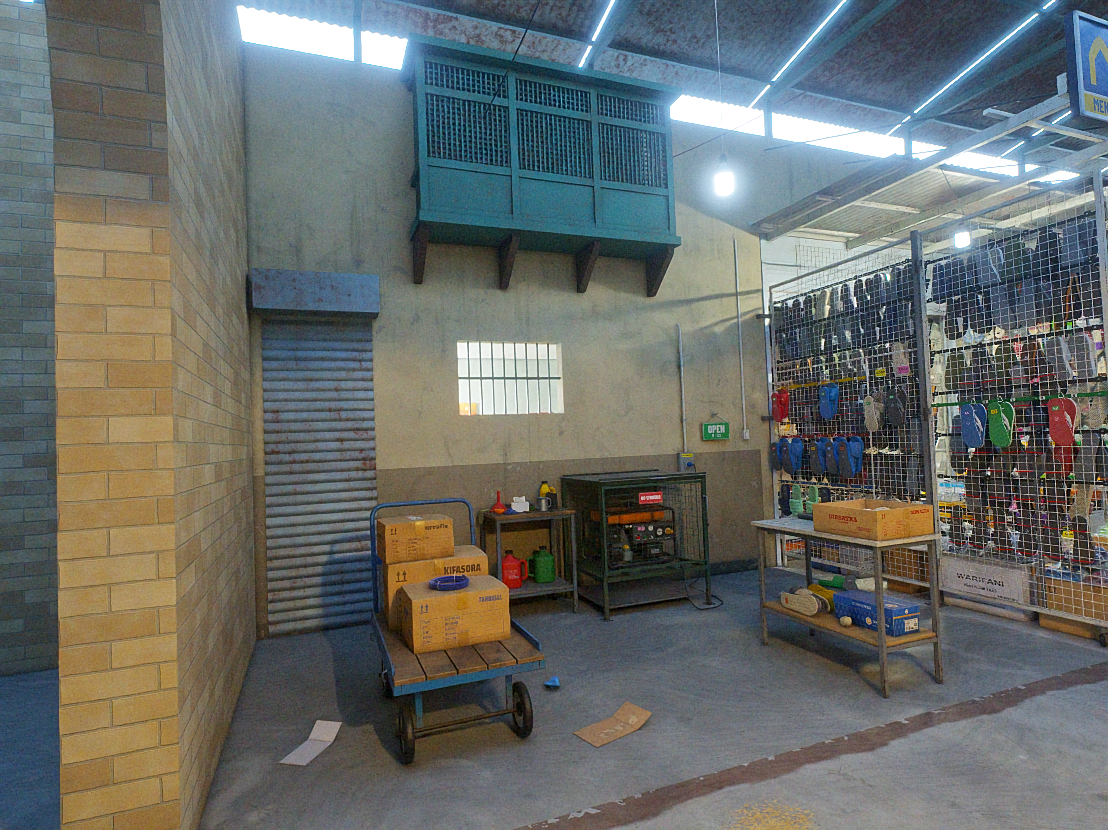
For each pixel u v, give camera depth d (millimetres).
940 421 7001
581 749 2572
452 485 4783
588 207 4880
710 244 5790
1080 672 3155
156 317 1904
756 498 5847
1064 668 3213
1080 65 3384
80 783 1779
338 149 4587
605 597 4373
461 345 6661
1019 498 3915
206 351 2543
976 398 4166
